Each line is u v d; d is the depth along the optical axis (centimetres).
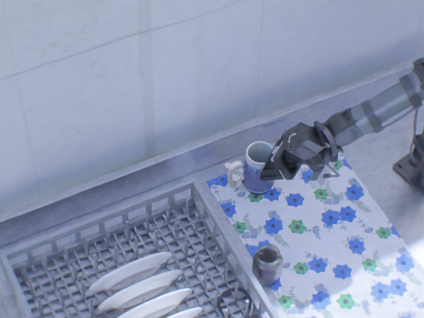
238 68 263.3
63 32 225.9
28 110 239.5
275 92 278.7
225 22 247.5
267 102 280.4
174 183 267.6
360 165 272.1
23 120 241.1
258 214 262.1
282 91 279.8
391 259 254.8
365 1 267.2
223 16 245.3
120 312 244.8
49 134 249.1
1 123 237.8
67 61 233.6
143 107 257.5
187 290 230.3
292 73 275.8
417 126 280.3
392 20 278.2
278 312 245.5
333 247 256.6
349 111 239.4
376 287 249.9
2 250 254.6
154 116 262.0
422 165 256.6
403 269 253.1
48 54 229.2
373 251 256.1
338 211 263.1
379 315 245.4
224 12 244.4
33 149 250.3
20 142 246.0
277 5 252.2
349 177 269.6
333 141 239.5
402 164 271.2
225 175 269.3
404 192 267.1
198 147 262.4
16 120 239.8
